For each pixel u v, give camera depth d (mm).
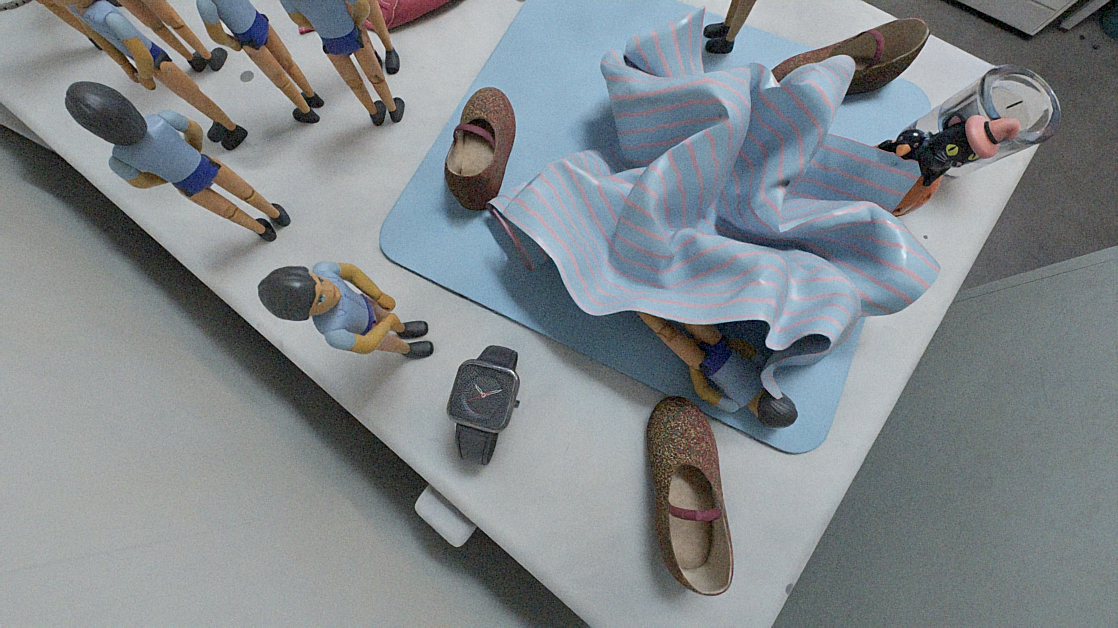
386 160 351
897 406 429
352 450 475
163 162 234
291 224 338
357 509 372
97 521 201
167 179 245
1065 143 1283
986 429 327
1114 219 1215
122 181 353
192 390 356
